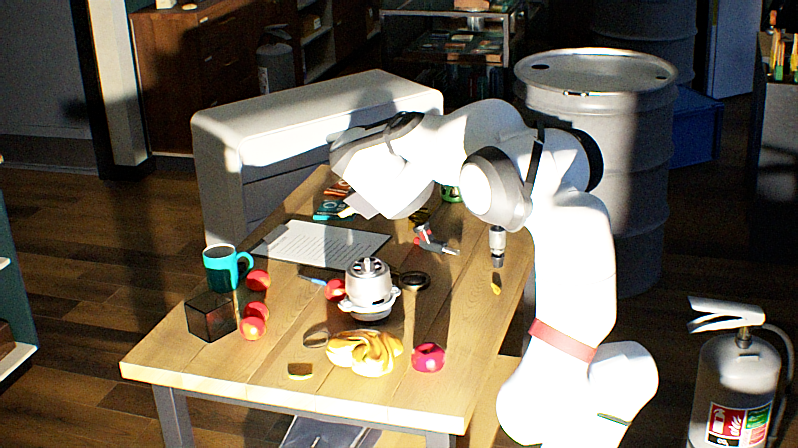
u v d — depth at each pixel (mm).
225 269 2173
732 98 5911
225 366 1918
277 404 1854
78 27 4677
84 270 4071
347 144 1578
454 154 1369
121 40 4715
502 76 4871
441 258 2322
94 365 3369
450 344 1964
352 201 1804
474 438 2593
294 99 3303
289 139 3058
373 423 1866
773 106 3590
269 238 2433
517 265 2272
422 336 1998
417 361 1855
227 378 1878
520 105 3565
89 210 4677
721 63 5759
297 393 1825
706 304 2153
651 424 2933
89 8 4634
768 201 3760
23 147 5254
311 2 6072
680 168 4865
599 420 1314
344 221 2541
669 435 2876
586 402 1285
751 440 2223
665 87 3379
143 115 4991
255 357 1946
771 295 3627
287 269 2301
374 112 3220
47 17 4840
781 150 3654
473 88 4530
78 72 4915
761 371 2143
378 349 1886
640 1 5063
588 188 1316
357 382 1851
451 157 1377
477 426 2642
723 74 5803
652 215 3577
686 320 3495
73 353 3447
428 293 2165
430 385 1832
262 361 1932
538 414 1264
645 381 1330
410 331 2018
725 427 2211
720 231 4169
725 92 5870
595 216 1219
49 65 4968
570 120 3370
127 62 4791
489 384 2828
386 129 1479
